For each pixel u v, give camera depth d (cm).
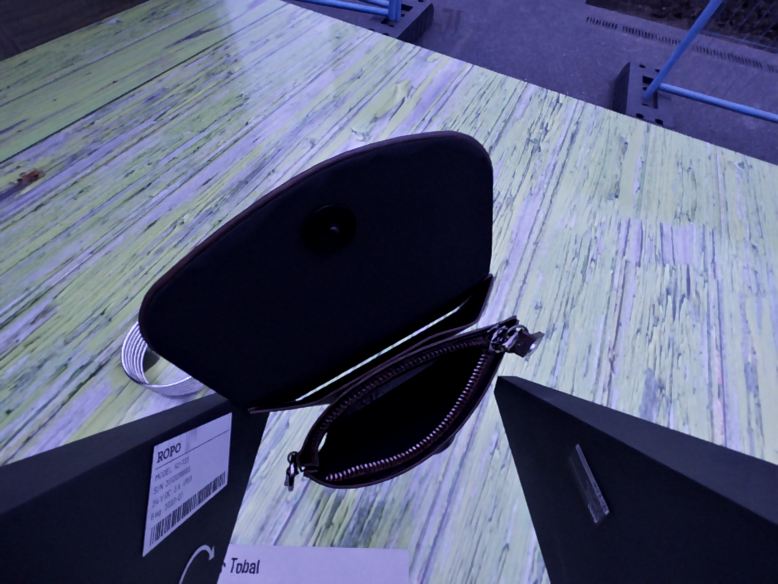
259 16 55.3
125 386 24.3
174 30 50.7
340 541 20.7
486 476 23.2
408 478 22.7
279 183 36.0
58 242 30.0
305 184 6.4
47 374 24.3
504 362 27.6
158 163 36.1
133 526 5.8
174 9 54.1
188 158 36.9
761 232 38.2
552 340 29.0
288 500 21.6
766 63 238.3
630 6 398.7
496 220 35.8
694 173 42.9
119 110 40.1
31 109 38.9
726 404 27.3
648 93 175.4
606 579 6.3
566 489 7.7
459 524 21.6
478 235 9.7
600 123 47.1
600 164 42.3
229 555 19.9
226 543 9.1
